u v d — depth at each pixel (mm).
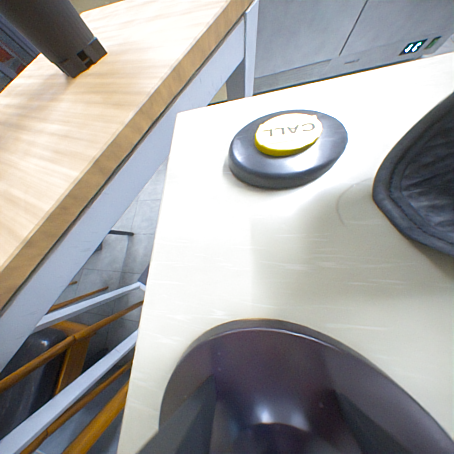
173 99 114
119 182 111
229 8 110
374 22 633
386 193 56
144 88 97
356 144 70
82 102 113
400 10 599
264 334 50
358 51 727
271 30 664
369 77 79
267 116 71
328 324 53
